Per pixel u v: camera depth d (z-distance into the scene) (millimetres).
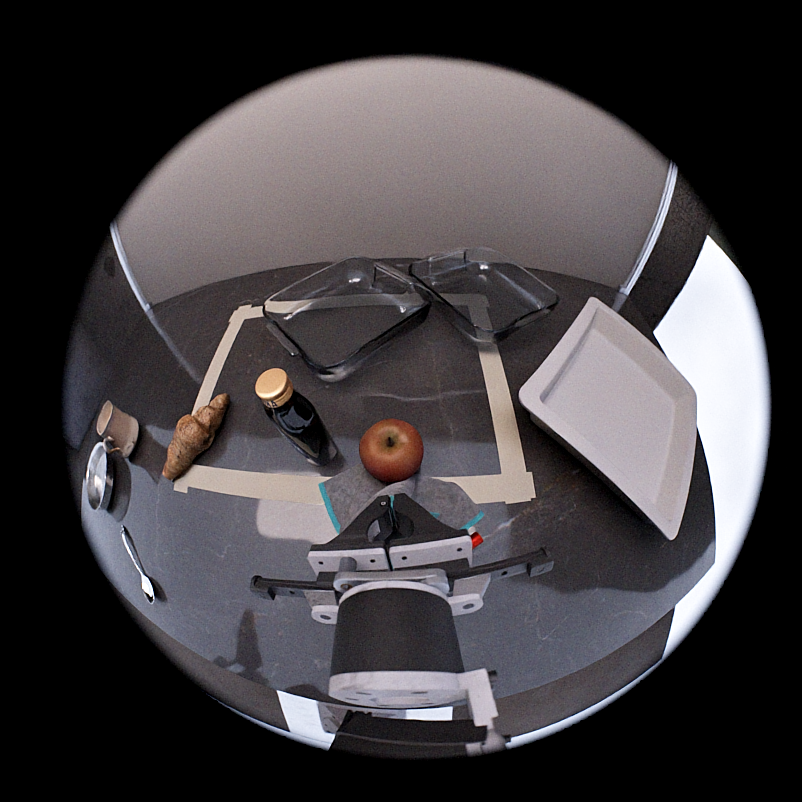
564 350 351
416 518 165
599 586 236
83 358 786
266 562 248
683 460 269
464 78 170
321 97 195
